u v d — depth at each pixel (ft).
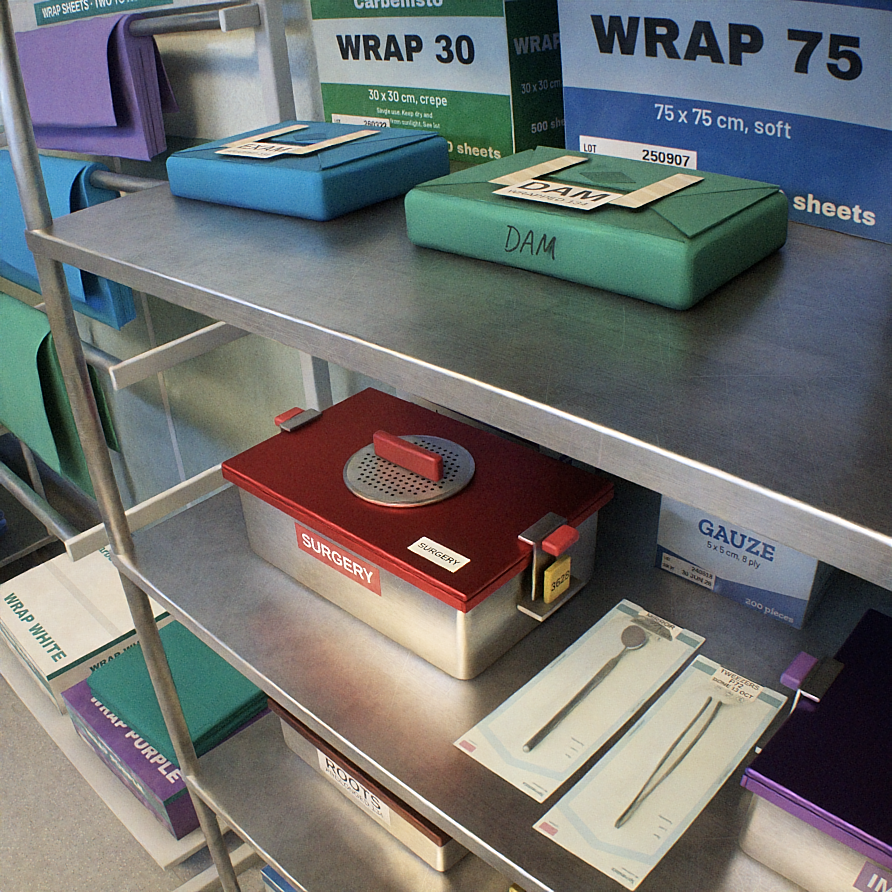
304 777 3.662
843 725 1.680
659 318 1.491
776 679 2.209
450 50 2.462
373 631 2.642
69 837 5.557
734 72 1.836
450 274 1.781
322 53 2.906
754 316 1.458
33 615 6.468
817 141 1.754
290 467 2.830
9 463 10.226
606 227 1.554
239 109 4.275
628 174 1.819
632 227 1.528
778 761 1.642
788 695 2.151
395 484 2.642
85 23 4.290
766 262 1.678
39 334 4.087
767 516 1.035
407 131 2.429
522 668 2.422
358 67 2.799
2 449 10.516
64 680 5.981
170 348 3.752
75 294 4.341
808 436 1.110
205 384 5.725
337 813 3.473
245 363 5.228
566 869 1.836
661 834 1.864
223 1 3.669
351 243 2.030
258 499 2.854
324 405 4.381
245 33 3.988
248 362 5.197
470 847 1.989
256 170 2.291
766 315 1.457
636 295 1.551
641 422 1.199
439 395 1.446
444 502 2.559
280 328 1.727
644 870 1.789
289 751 3.801
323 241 2.068
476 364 1.414
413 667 2.488
